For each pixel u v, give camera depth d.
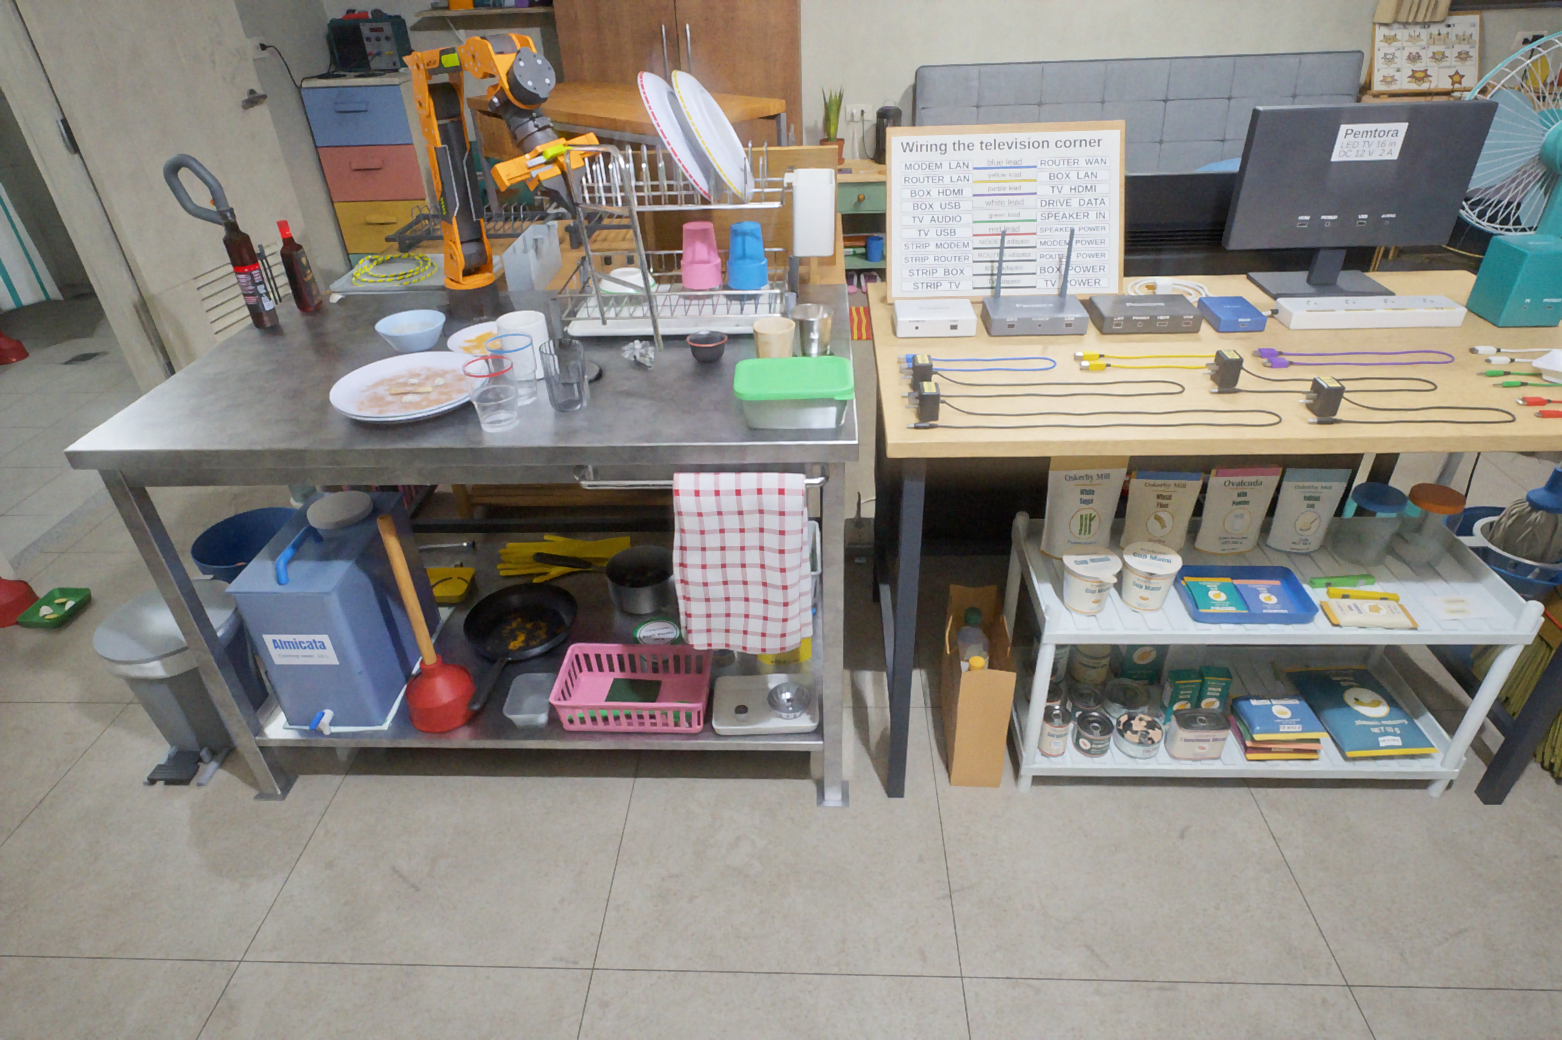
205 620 1.584
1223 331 1.568
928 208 1.685
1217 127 3.862
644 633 1.851
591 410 1.401
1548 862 1.573
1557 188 1.860
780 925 1.525
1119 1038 1.350
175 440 1.366
